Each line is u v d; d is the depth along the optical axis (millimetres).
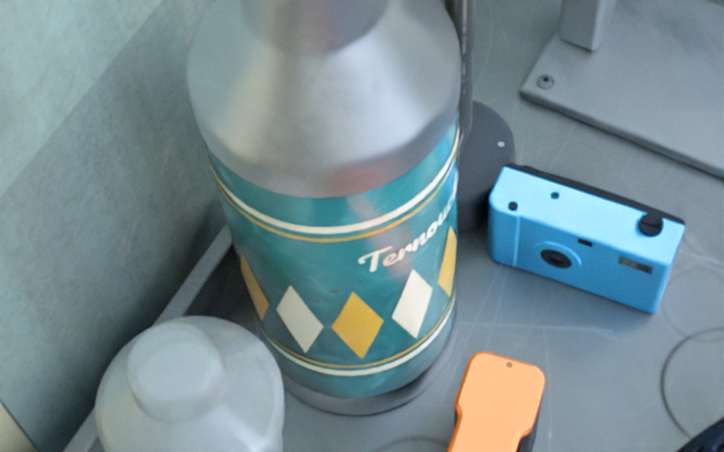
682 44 851
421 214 577
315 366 687
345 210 545
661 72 840
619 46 854
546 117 839
